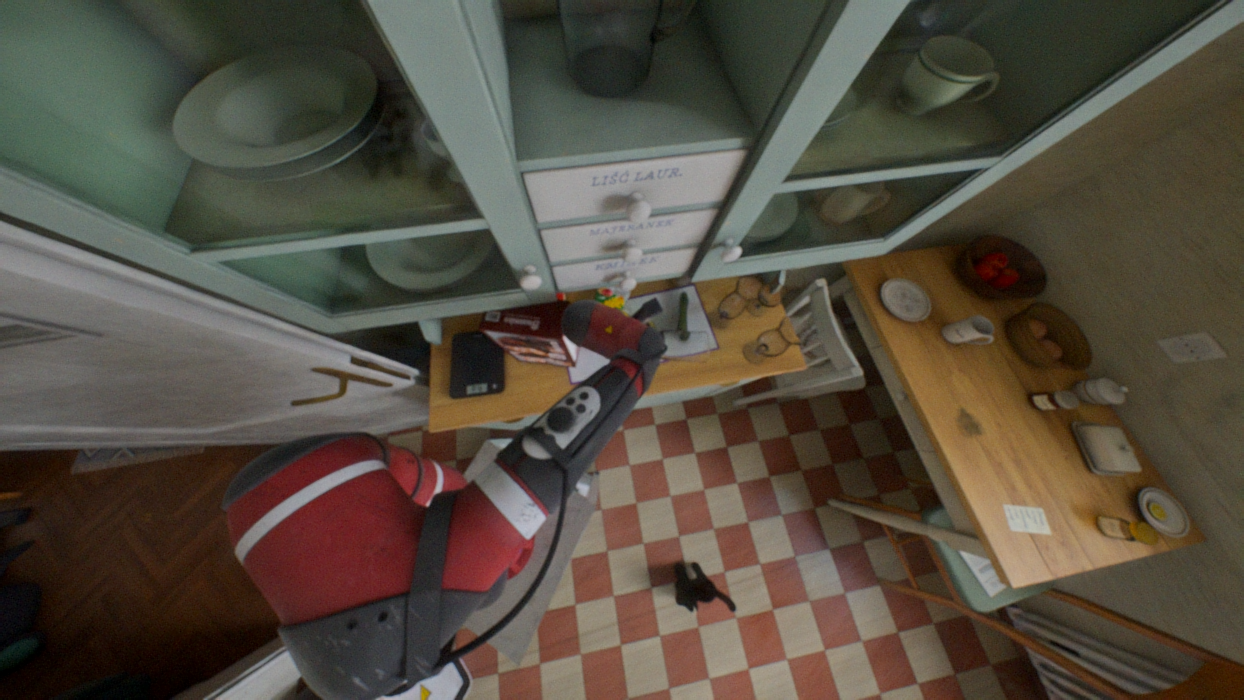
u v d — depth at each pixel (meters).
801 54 0.251
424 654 0.204
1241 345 0.808
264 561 0.205
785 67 0.267
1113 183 0.959
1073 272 1.063
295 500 0.220
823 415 1.726
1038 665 1.226
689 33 0.379
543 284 0.499
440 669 0.209
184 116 0.315
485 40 0.236
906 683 1.335
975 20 0.424
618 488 1.578
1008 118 0.407
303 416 0.977
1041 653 0.916
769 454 1.649
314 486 0.230
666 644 1.365
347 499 0.234
